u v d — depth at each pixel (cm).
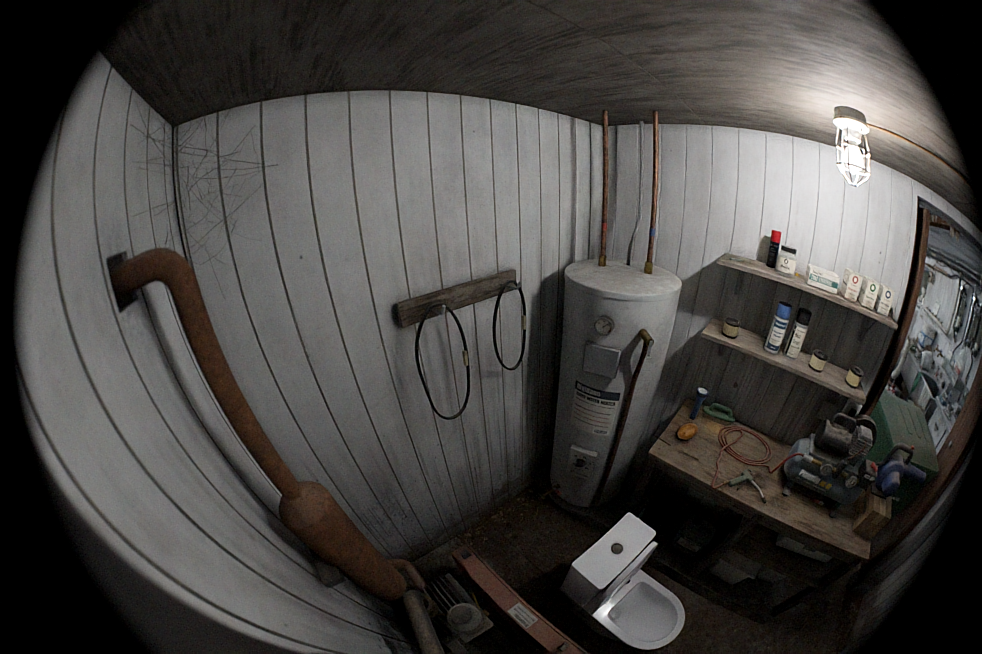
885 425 59.8
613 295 99.6
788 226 79.2
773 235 79.8
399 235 84.2
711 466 96.8
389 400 99.5
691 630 78.6
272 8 15.5
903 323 43.4
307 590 37.3
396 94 67.0
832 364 73.1
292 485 43.3
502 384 136.8
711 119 79.9
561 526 161.5
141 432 15.9
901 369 125.2
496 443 149.3
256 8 13.6
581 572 80.3
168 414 24.4
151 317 25.9
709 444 107.5
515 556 144.3
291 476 43.8
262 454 37.9
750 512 76.1
